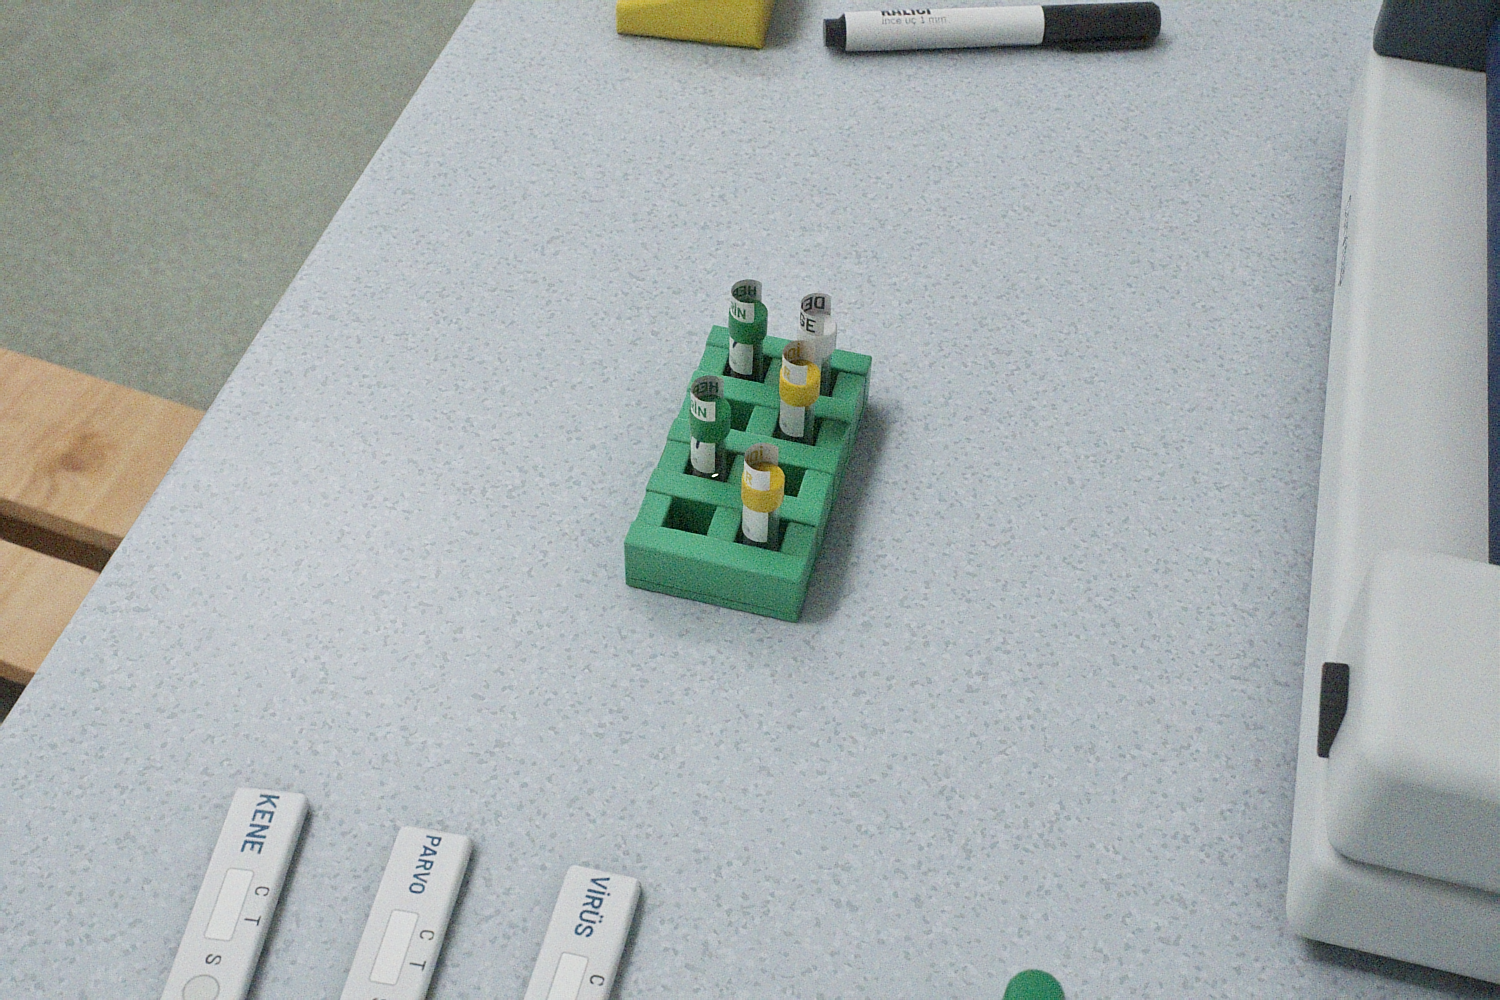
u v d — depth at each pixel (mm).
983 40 734
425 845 484
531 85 718
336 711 519
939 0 763
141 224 2041
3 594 1509
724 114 708
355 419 595
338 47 2272
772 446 522
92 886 480
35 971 464
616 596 549
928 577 556
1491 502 494
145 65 2239
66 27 2288
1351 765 422
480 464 583
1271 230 669
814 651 537
